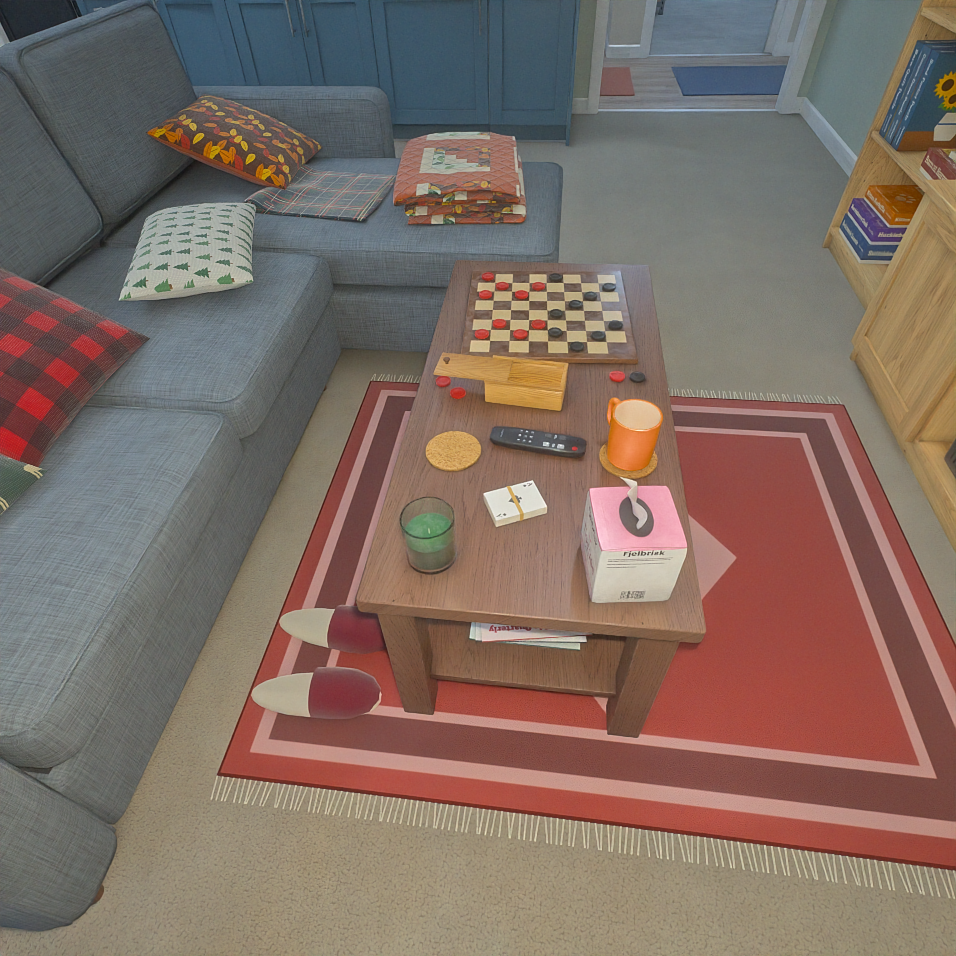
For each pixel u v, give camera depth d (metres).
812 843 1.039
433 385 1.231
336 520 1.567
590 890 1.007
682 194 2.918
